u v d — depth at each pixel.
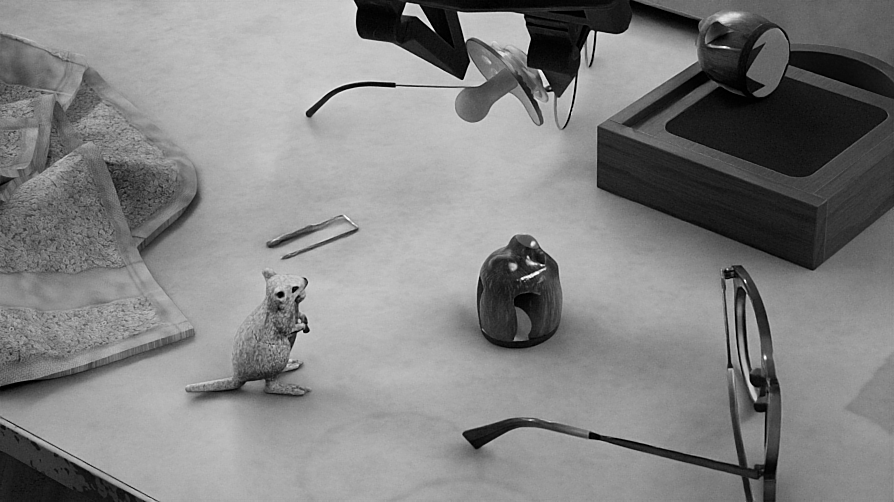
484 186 1.055
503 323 0.932
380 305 0.971
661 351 0.935
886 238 1.005
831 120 1.038
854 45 1.128
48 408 0.914
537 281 0.927
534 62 0.936
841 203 0.983
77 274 0.978
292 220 1.034
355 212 1.038
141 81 1.157
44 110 1.082
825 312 0.956
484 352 0.939
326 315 0.966
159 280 0.994
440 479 0.866
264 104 1.131
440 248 1.009
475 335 0.949
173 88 1.149
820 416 0.893
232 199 1.052
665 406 0.902
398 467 0.874
